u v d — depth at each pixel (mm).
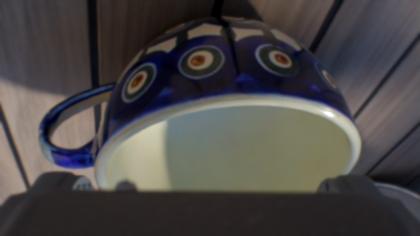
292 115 218
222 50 147
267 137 230
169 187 222
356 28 205
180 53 150
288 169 221
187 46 152
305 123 213
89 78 218
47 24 185
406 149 320
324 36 208
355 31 207
